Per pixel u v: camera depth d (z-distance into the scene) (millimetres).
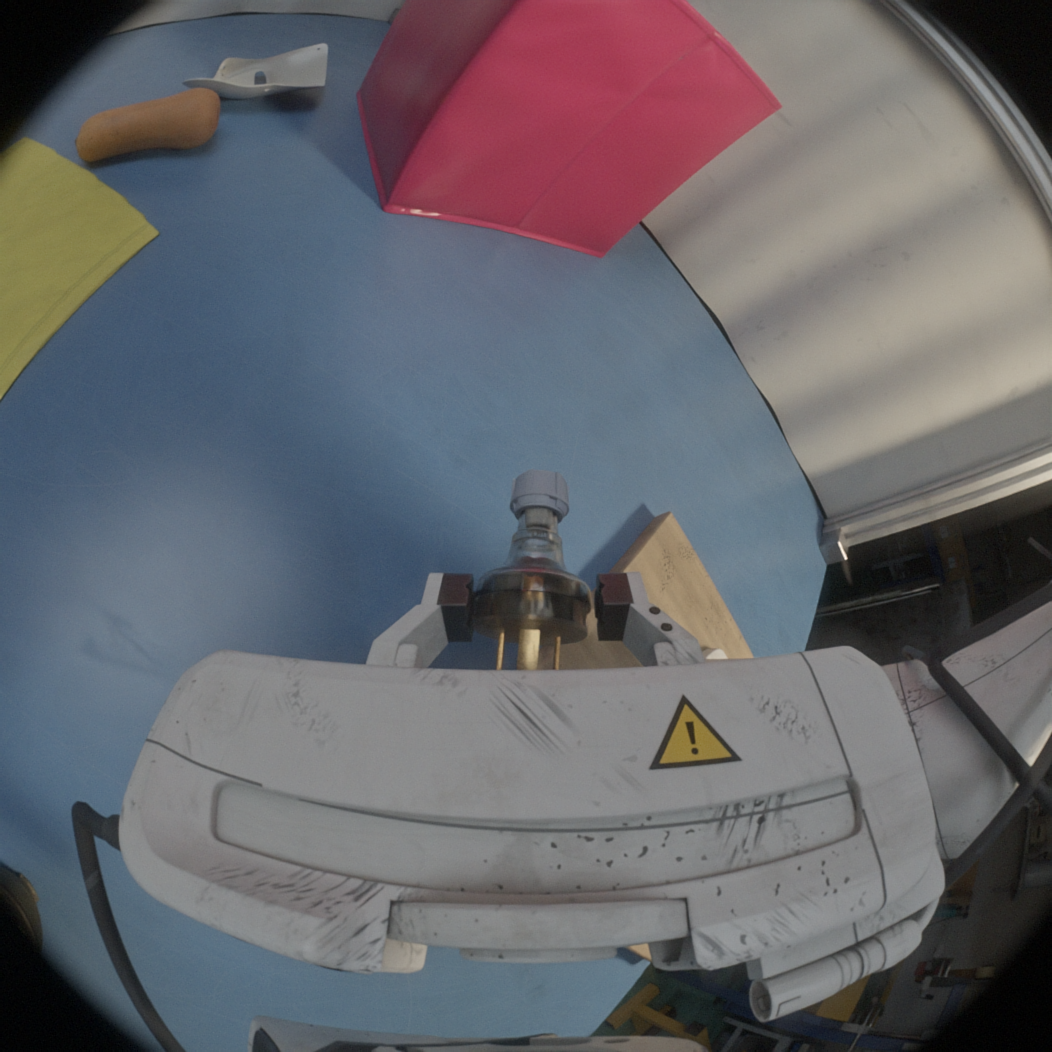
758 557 460
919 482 504
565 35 164
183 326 191
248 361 213
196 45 203
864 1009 698
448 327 301
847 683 92
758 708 90
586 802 76
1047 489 2473
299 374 230
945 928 950
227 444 198
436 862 67
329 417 235
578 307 397
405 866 66
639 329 449
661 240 576
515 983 186
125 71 146
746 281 538
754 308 557
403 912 53
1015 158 153
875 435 517
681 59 191
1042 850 761
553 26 156
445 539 257
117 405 162
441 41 186
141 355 174
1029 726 85
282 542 204
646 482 376
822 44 236
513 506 169
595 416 362
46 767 98
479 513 275
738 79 207
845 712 86
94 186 148
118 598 147
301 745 83
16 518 117
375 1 370
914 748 73
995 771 89
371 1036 62
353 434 241
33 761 93
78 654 127
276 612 194
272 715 88
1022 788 65
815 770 75
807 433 589
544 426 326
